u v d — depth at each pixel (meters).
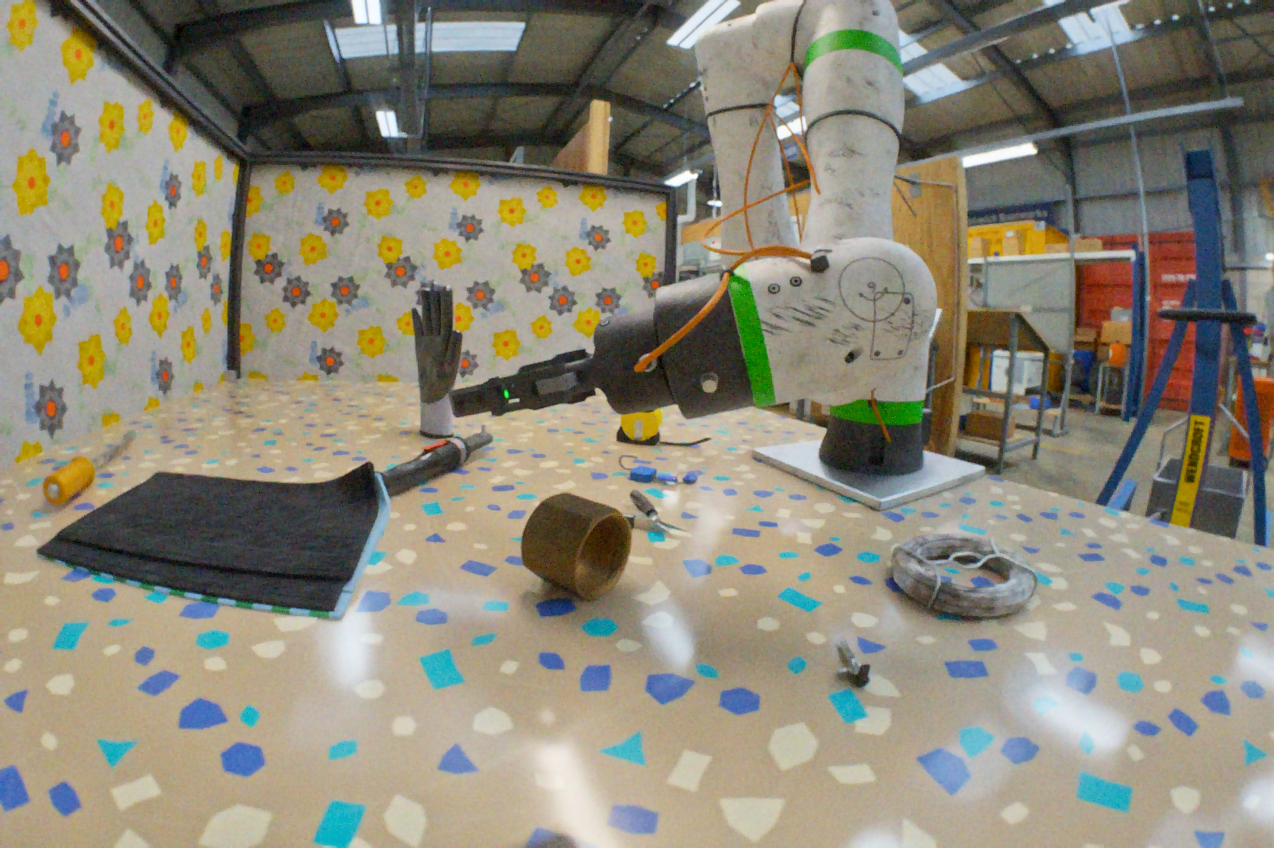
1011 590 0.253
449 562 0.362
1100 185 6.035
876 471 0.566
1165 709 0.105
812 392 0.318
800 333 0.293
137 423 0.588
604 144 1.732
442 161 1.262
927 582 0.289
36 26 0.255
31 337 0.361
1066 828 0.078
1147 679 0.134
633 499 0.518
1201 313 0.612
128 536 0.262
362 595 0.295
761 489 0.567
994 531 0.391
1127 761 0.091
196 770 0.113
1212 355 0.637
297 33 6.181
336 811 0.122
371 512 0.409
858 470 0.578
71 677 0.120
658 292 0.346
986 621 0.251
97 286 0.517
